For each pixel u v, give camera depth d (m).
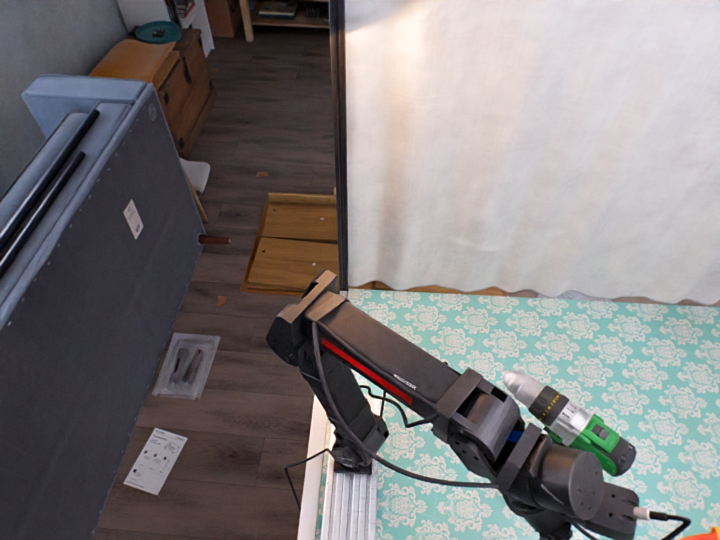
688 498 0.868
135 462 1.783
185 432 1.855
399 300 1.130
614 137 0.803
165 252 2.002
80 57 2.601
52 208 1.379
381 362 0.513
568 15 0.652
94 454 1.591
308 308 0.548
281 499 1.710
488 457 0.479
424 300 1.130
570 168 0.854
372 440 0.761
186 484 1.738
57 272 1.343
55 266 1.333
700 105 0.749
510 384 0.776
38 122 1.823
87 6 2.628
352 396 0.699
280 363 2.040
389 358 0.517
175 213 2.070
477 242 1.009
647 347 1.059
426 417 0.517
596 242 1.012
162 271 1.987
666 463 0.905
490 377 1.011
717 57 0.693
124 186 1.651
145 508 1.688
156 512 1.680
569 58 0.705
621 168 0.836
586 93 0.741
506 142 0.812
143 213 1.795
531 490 0.473
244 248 2.435
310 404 1.929
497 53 0.702
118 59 2.527
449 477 0.886
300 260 2.340
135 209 1.735
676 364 1.034
